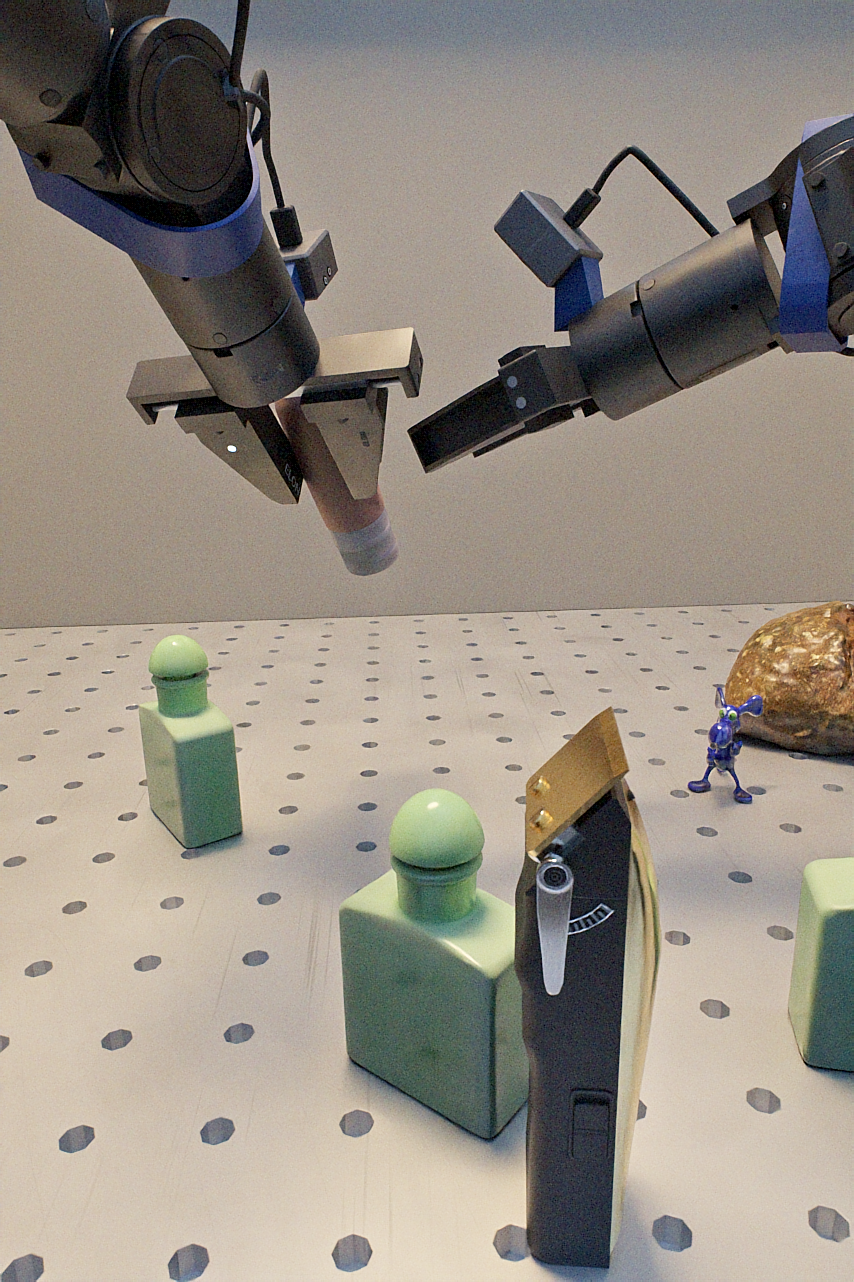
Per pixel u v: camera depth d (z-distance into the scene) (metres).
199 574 0.997
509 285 0.925
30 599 0.996
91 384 0.933
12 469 0.954
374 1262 0.272
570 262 0.421
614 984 0.239
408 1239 0.279
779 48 0.874
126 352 0.926
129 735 0.688
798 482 1.000
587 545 1.009
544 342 0.943
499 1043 0.304
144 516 0.975
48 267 0.899
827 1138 0.312
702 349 0.403
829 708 0.602
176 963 0.415
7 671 0.851
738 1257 0.271
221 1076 0.346
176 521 0.979
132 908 0.459
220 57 0.315
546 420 0.408
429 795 0.311
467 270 0.919
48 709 0.747
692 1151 0.308
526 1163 0.292
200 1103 0.333
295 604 1.012
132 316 0.916
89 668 0.854
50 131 0.305
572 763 0.252
